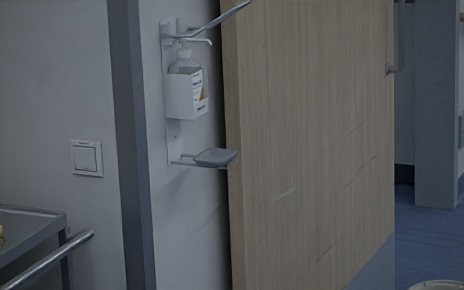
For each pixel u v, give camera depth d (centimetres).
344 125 379.6
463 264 484.3
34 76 280.4
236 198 312.9
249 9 306.0
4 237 267.7
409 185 577.9
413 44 554.6
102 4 267.8
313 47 349.3
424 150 542.2
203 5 299.8
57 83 278.3
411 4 549.9
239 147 308.4
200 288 311.4
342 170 381.3
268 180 326.5
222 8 299.8
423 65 531.6
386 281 434.6
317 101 355.9
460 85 543.0
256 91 314.3
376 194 415.7
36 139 285.0
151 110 279.5
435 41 526.4
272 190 329.7
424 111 537.2
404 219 534.9
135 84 271.4
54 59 276.9
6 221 277.4
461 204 549.9
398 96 564.4
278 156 331.7
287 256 343.9
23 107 284.0
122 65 269.8
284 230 340.2
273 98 325.1
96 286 289.6
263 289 329.5
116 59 270.0
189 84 280.5
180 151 293.8
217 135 313.3
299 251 352.3
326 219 371.4
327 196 370.5
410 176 579.8
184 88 281.4
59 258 260.7
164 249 291.2
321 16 353.2
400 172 581.4
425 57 530.2
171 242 294.3
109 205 281.7
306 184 353.1
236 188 312.1
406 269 481.8
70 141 280.2
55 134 282.4
